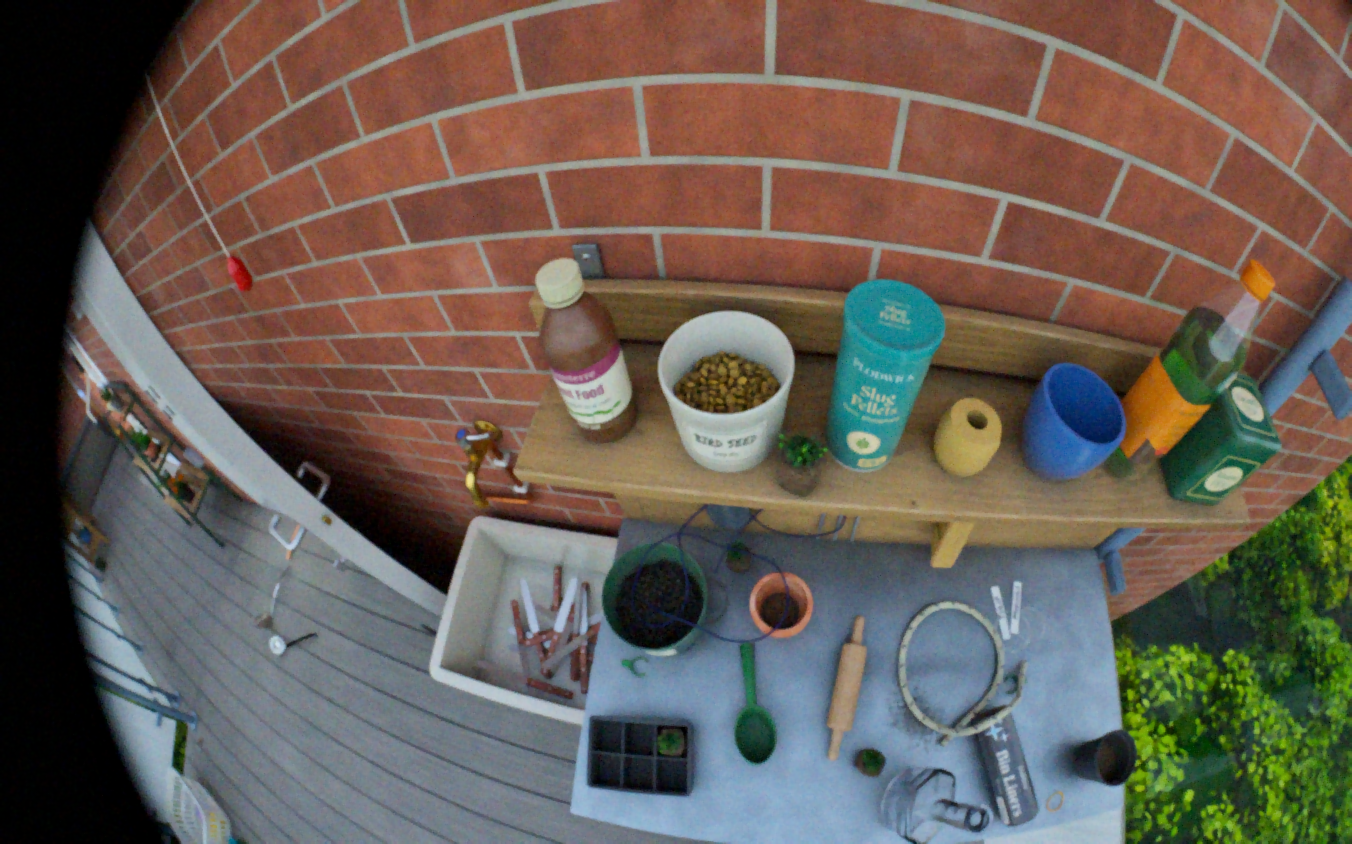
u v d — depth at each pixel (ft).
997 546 2.877
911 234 1.419
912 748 2.236
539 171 1.291
